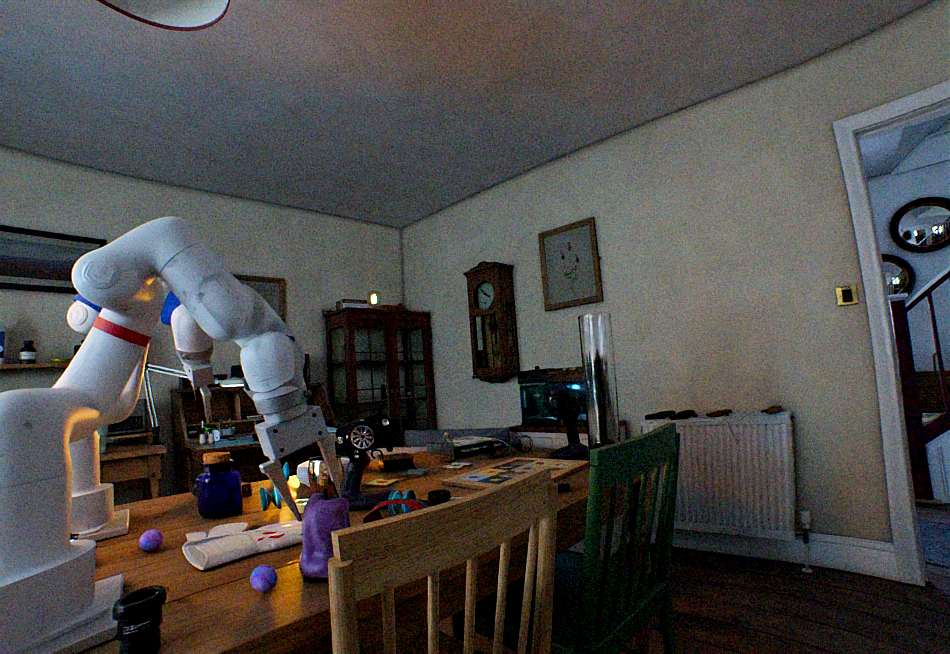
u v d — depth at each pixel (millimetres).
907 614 1385
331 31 1528
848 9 1545
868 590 1532
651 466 908
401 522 466
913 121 1622
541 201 2916
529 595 644
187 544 684
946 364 2875
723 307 2131
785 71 1891
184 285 520
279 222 3111
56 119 1828
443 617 691
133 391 882
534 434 2500
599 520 782
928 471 2305
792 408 1895
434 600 492
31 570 422
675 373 2299
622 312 2518
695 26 1617
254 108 1933
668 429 1011
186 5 992
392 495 867
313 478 1014
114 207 2298
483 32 1630
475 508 540
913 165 2997
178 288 522
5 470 418
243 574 581
